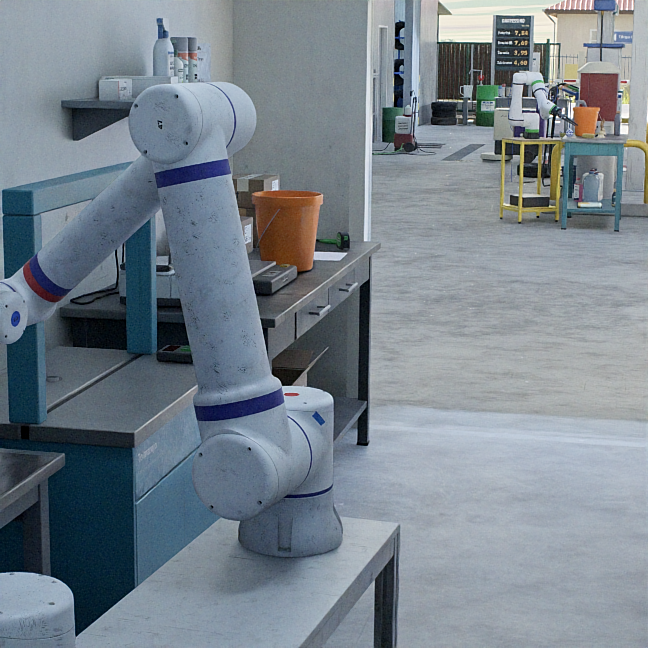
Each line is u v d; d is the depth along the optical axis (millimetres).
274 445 2447
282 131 6237
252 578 2506
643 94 15631
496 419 6586
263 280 4692
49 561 3169
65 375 3886
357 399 6114
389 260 11450
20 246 3301
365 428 6116
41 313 2785
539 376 7458
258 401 2431
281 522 2619
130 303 4137
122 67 4911
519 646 4085
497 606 4378
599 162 14995
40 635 1626
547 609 4357
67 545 3429
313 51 6142
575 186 14111
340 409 5943
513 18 34905
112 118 4467
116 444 3340
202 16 5769
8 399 3383
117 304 4509
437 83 36176
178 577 2506
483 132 28922
